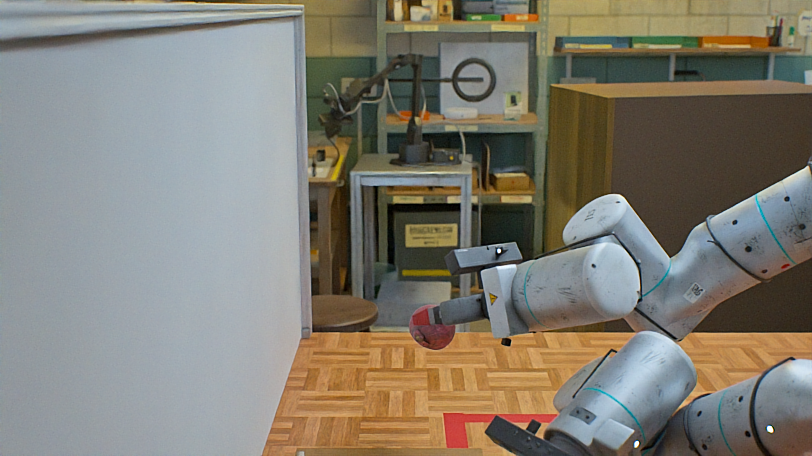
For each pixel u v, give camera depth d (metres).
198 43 1.091
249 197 1.432
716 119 2.620
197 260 1.086
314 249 4.039
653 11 4.874
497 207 5.094
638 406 1.147
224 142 1.242
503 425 1.117
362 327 2.591
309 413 1.705
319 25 4.880
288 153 1.881
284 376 1.822
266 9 1.496
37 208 0.623
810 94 2.661
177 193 0.993
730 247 1.252
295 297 1.993
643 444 1.159
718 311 2.751
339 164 4.115
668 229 2.662
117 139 0.792
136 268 0.846
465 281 3.937
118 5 0.728
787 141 2.678
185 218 1.028
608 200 1.315
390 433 1.624
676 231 2.668
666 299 1.308
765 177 2.688
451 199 4.656
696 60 4.930
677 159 2.622
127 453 0.819
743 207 1.264
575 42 4.880
